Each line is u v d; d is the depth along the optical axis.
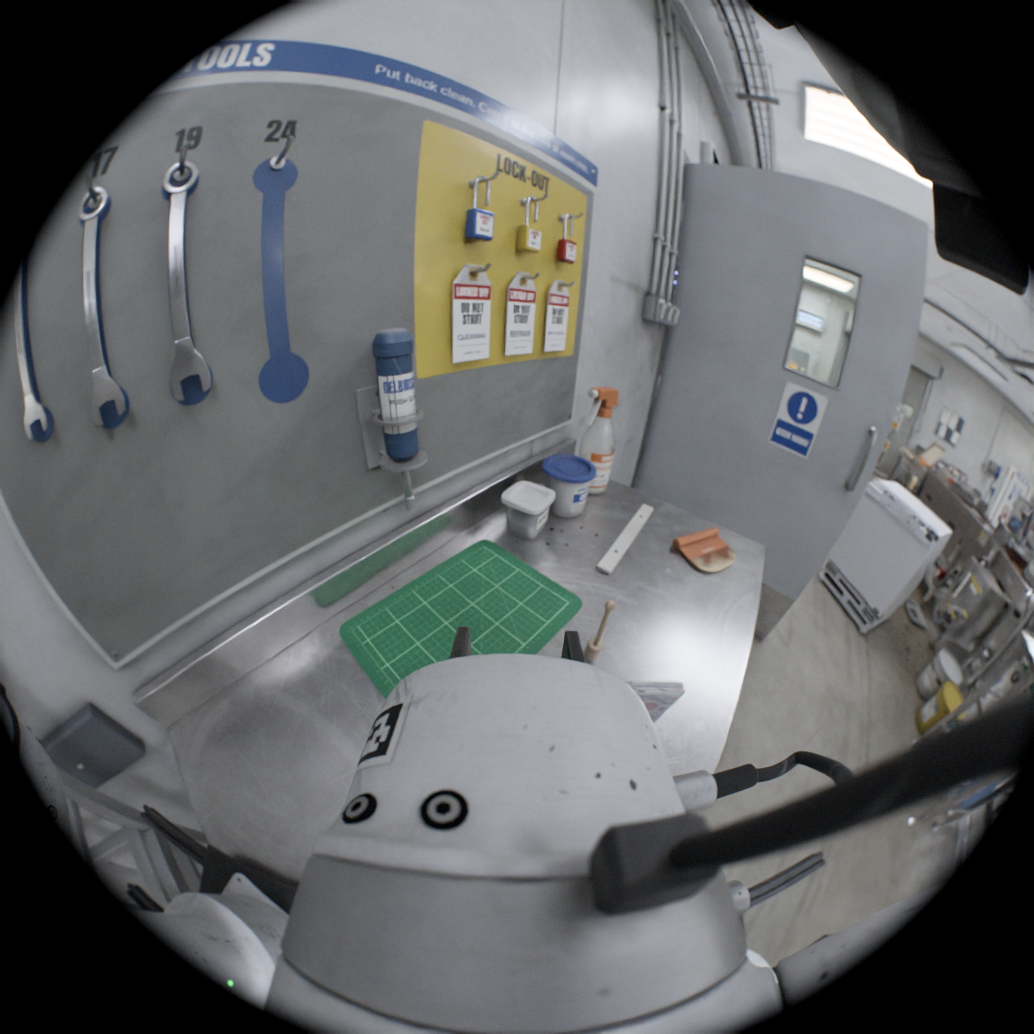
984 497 2.064
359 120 0.145
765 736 0.941
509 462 0.667
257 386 0.237
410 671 0.362
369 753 0.052
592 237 0.551
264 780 0.208
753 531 1.242
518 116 0.255
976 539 0.813
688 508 1.438
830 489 0.933
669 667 0.385
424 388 0.410
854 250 0.492
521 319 0.479
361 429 0.358
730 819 0.688
